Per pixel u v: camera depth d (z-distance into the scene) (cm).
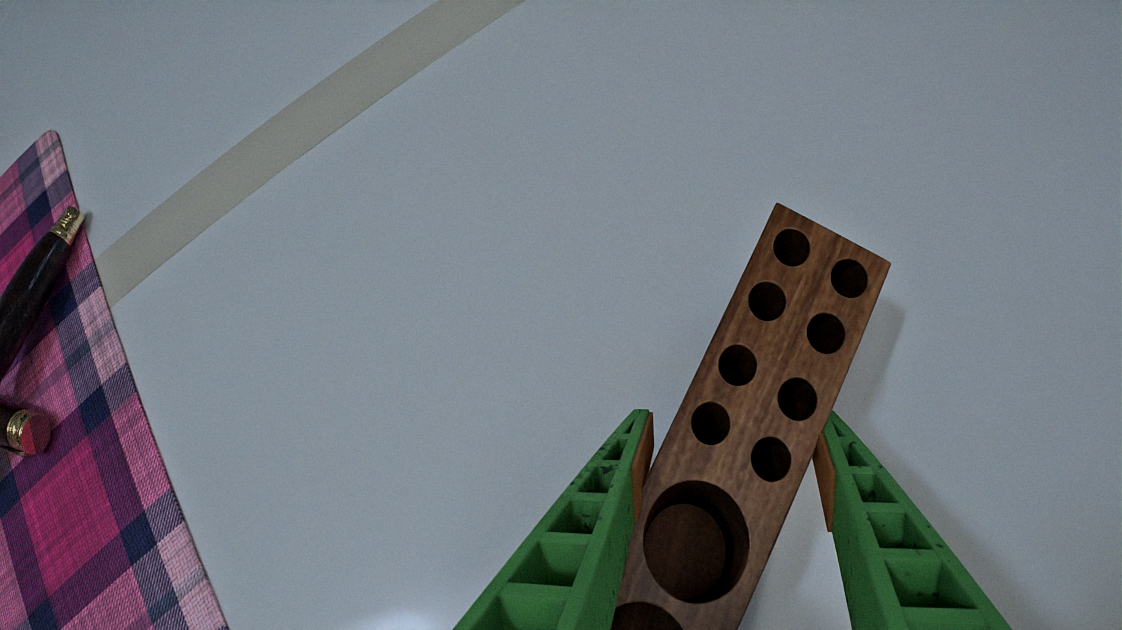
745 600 13.6
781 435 14.3
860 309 14.8
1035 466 18.7
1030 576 18.0
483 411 20.7
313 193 23.2
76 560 20.7
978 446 19.0
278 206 23.3
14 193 24.9
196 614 19.9
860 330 14.7
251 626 19.8
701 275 21.1
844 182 21.4
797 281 15.1
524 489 20.0
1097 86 21.5
